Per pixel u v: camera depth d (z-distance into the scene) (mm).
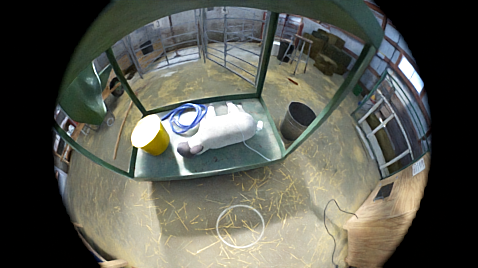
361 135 982
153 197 559
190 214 552
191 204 585
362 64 99
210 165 531
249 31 2127
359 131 1009
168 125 631
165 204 555
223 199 624
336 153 838
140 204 510
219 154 564
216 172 493
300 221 558
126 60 1477
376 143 981
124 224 373
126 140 746
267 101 1088
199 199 608
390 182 365
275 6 163
